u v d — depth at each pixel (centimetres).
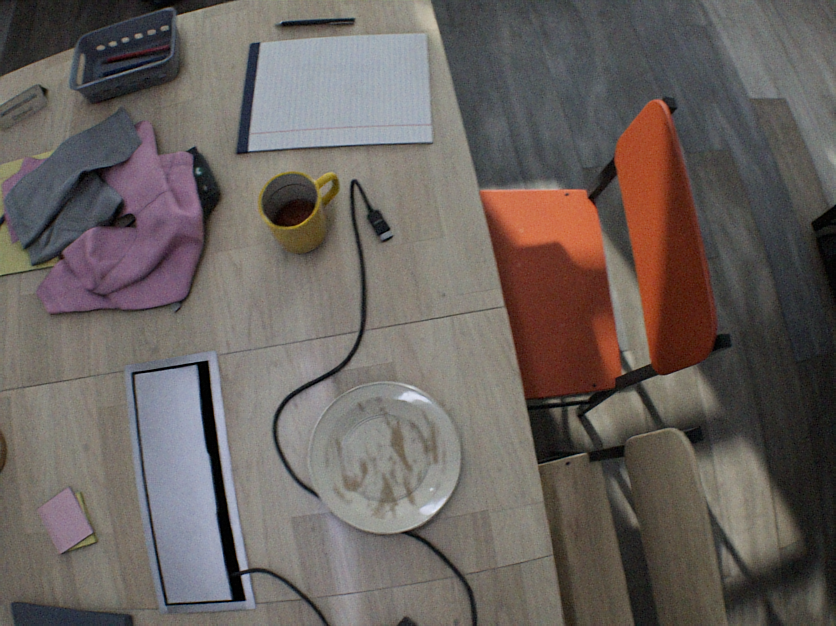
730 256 167.6
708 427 155.0
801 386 158.2
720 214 171.0
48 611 69.9
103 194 85.1
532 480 79.5
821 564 144.5
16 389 80.4
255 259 86.2
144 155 85.2
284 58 94.5
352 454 79.3
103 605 73.0
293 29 96.7
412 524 75.9
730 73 185.3
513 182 171.2
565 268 117.6
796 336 162.0
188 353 82.6
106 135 90.8
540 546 77.2
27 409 79.7
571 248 118.7
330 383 82.1
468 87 179.0
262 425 80.5
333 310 84.6
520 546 77.2
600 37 186.2
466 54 182.3
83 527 74.7
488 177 171.4
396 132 91.1
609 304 116.1
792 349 161.0
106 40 91.6
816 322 163.2
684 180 83.9
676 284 88.1
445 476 77.8
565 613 101.4
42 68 95.4
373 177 89.7
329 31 96.6
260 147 90.1
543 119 176.8
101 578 74.0
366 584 75.6
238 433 80.1
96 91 89.2
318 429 78.7
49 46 184.1
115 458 78.6
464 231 87.9
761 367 159.4
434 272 86.3
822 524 147.7
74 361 81.8
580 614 101.3
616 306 162.9
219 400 81.0
